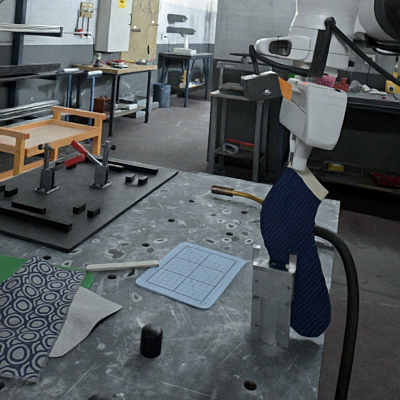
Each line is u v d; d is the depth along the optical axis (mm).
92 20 5822
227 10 4547
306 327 643
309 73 629
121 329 634
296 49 637
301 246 652
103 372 554
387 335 2022
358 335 2008
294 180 655
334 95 576
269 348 617
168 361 580
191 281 763
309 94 576
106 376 548
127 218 1001
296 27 656
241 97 3836
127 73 5543
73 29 5445
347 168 3824
